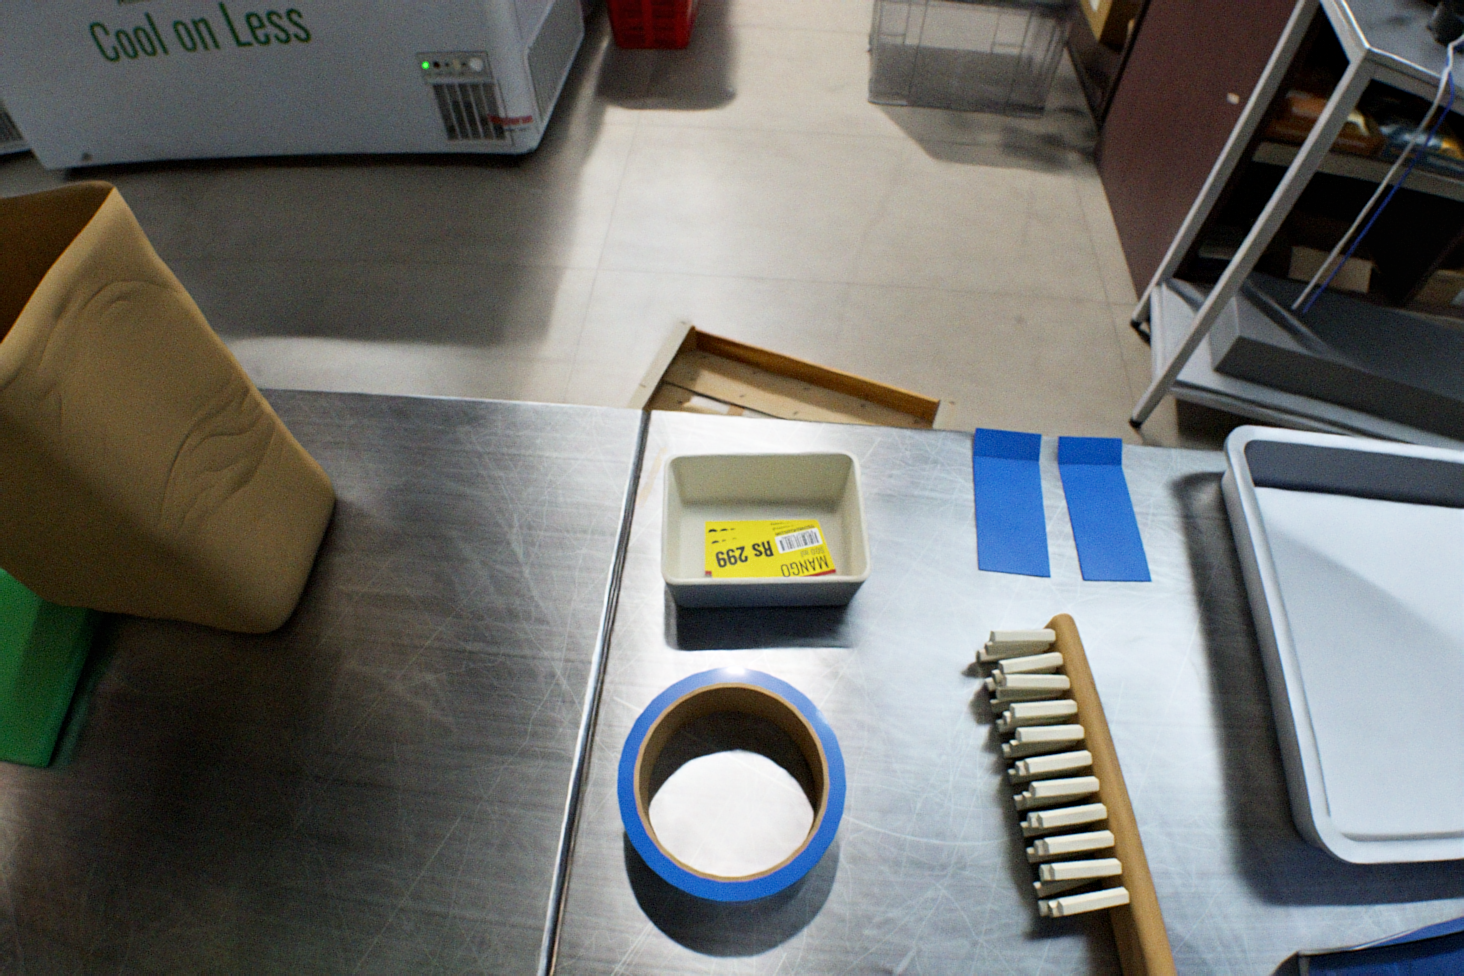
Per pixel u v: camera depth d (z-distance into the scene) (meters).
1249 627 0.379
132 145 1.946
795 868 0.290
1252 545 0.366
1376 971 0.246
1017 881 0.320
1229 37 1.329
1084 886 0.318
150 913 0.309
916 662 0.372
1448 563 0.394
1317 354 1.314
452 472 0.432
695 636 0.380
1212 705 0.358
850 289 1.748
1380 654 0.367
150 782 0.340
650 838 0.296
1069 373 1.615
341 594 0.393
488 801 0.339
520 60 1.757
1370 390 1.325
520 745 0.352
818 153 2.021
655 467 0.433
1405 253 1.543
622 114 2.126
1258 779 0.339
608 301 1.733
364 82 1.776
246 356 1.661
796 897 0.318
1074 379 1.606
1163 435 1.529
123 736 0.351
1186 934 0.305
